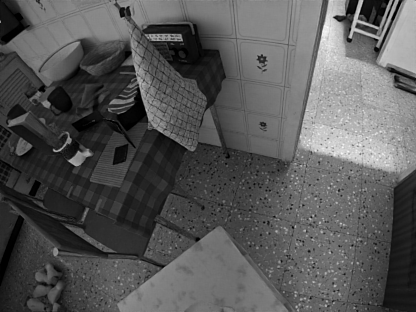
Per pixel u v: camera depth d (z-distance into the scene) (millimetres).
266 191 1258
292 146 1170
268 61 704
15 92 745
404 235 1022
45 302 815
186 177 1270
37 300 742
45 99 490
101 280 954
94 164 455
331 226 1187
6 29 392
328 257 1112
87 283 930
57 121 524
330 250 1129
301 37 575
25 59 713
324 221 1198
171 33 518
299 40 587
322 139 1440
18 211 319
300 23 529
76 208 690
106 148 474
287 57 671
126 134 460
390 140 1485
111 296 924
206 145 1376
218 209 1196
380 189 1302
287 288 1035
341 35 2185
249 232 1151
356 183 1311
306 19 512
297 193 1262
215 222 1163
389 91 1752
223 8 525
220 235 509
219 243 501
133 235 671
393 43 1642
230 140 1281
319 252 1122
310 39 574
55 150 369
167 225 734
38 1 399
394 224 1171
